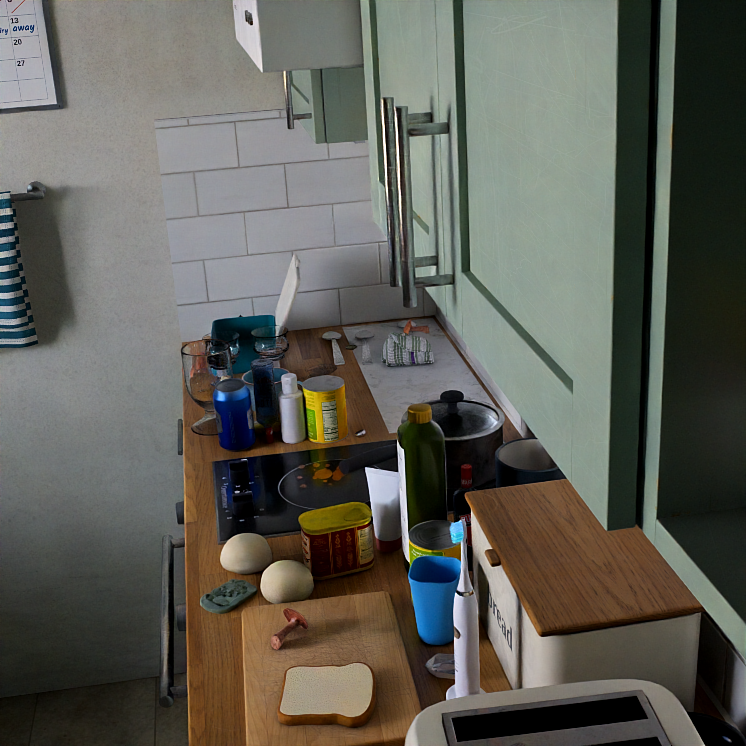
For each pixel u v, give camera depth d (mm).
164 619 1794
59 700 2768
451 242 923
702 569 541
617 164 538
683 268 541
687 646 1169
